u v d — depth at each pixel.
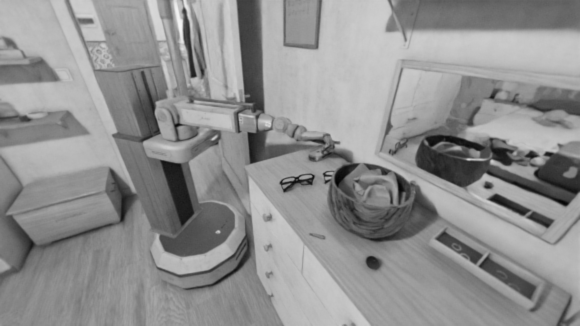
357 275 0.534
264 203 0.891
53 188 1.622
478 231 0.641
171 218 1.326
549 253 0.523
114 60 5.214
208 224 1.470
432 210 0.744
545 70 0.458
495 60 0.519
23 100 1.495
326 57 0.987
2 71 1.394
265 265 1.132
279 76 1.376
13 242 1.443
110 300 1.287
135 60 5.422
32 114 1.460
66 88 1.577
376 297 0.489
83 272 1.436
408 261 0.568
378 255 0.583
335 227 0.666
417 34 0.647
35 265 1.477
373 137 0.877
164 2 0.973
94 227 1.716
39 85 1.502
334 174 0.651
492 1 0.499
